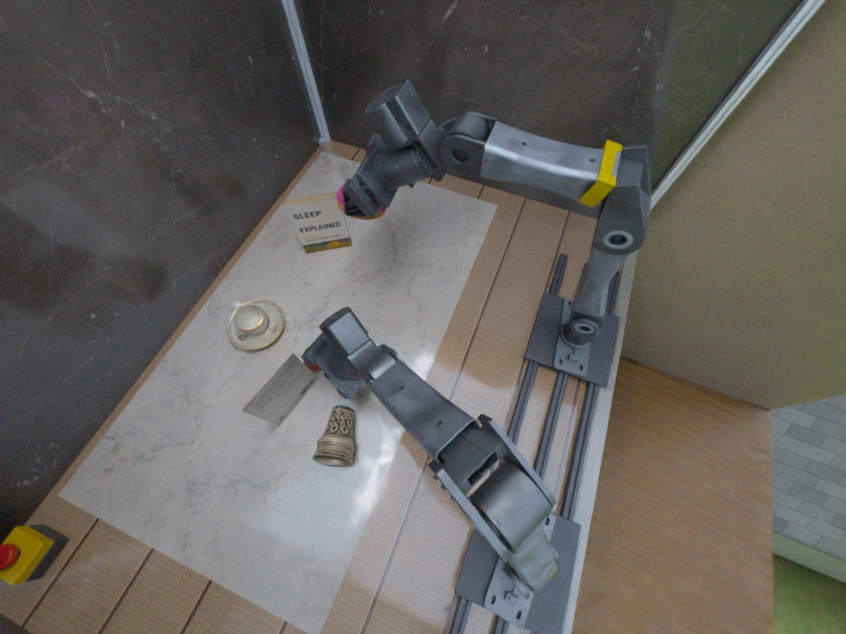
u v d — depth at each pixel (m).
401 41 0.806
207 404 0.779
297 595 0.634
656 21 0.615
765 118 0.718
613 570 1.342
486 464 0.355
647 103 0.725
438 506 0.698
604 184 0.425
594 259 0.554
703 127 0.719
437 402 0.415
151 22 0.588
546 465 0.714
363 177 0.560
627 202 0.434
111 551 0.661
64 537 0.663
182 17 0.630
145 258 0.722
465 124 0.470
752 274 1.040
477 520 0.326
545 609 0.608
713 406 1.614
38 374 0.613
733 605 1.299
